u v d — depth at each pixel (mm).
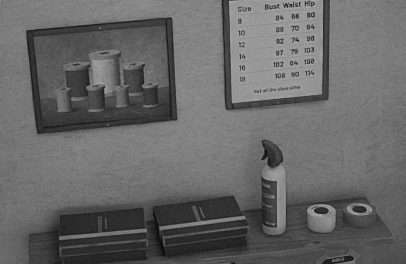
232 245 2361
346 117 2483
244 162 2496
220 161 2486
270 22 2351
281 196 2372
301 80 2420
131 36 2321
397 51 2430
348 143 2512
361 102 2471
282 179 2356
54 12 2281
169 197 2508
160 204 2513
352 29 2391
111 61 2339
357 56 2421
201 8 2322
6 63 2314
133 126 2418
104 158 2442
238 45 2364
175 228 2353
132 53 2337
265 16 2343
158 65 2358
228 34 2340
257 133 2469
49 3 2271
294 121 2469
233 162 2492
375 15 2385
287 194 2549
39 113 2358
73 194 2470
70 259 2318
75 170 2445
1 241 2496
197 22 2335
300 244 2362
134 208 2508
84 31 2292
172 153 2461
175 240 2325
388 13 2387
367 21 2388
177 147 2456
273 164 2350
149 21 2303
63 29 2284
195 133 2447
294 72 2410
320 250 2356
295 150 2501
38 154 2415
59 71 2332
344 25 2385
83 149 2426
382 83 2459
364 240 2362
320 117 2474
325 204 2460
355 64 2429
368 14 2381
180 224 2369
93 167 2448
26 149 2406
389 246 2652
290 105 2450
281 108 2450
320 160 2522
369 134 2510
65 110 2372
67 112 2375
